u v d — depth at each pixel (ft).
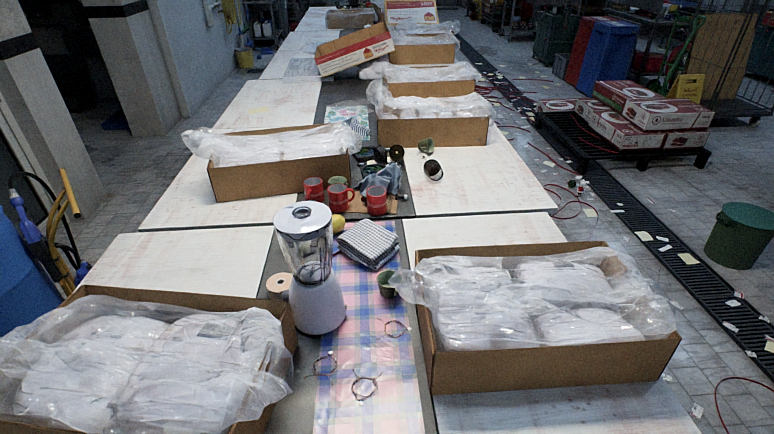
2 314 5.321
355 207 5.666
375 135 7.753
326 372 3.531
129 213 10.706
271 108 9.029
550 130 15.073
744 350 7.030
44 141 9.263
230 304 3.587
